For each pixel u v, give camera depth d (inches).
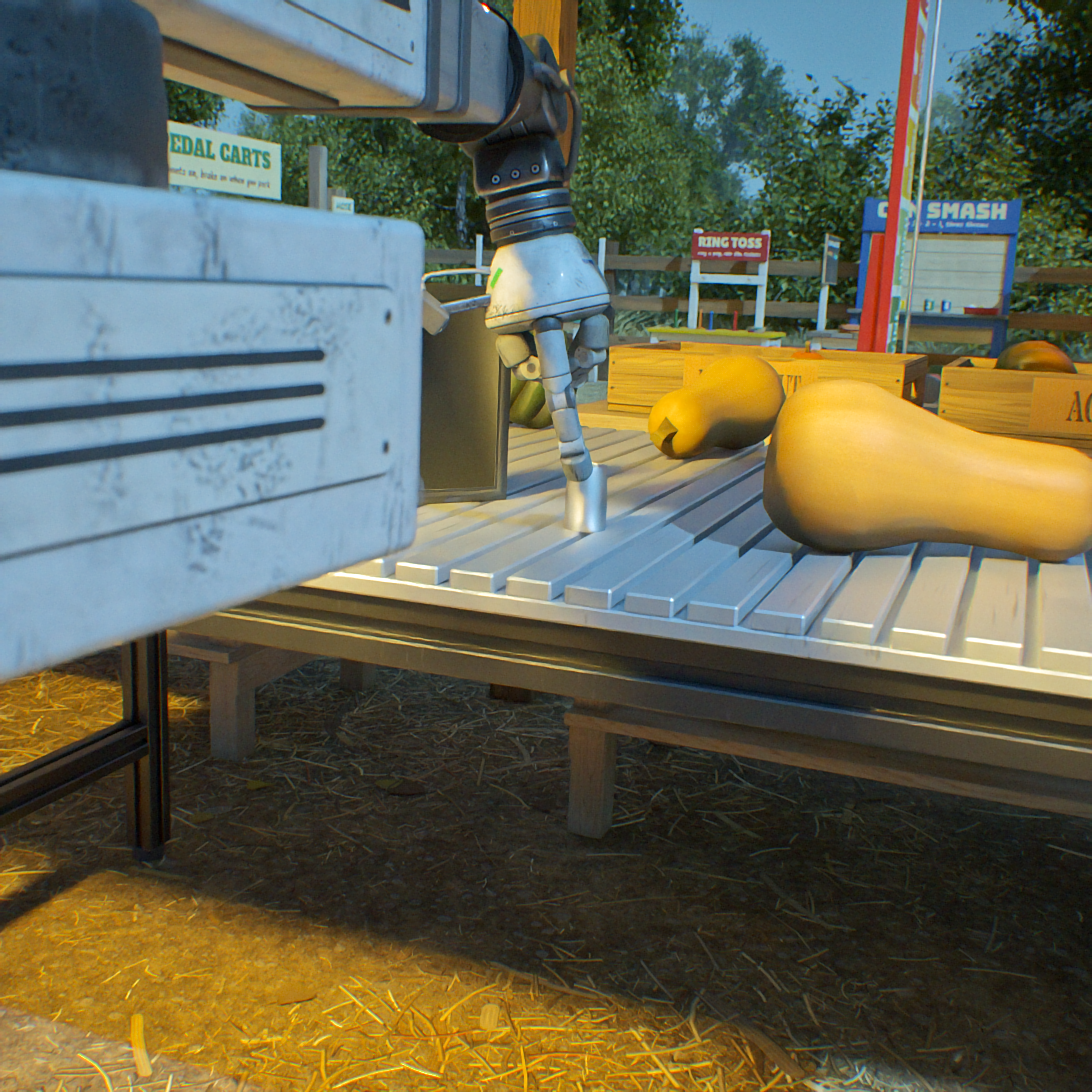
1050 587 30.49
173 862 74.76
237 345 10.43
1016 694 25.82
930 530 32.73
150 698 72.60
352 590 30.94
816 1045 59.10
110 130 12.02
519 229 33.02
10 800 63.04
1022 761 26.00
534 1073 56.14
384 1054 57.07
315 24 18.18
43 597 8.92
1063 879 77.29
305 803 83.89
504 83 29.35
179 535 10.15
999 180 575.58
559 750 95.35
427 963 64.83
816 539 32.84
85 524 9.13
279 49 17.61
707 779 90.86
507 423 39.10
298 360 11.21
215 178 220.60
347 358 11.92
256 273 10.62
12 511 8.51
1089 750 25.50
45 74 11.29
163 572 10.03
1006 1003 63.32
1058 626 26.80
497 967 64.72
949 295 416.24
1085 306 539.53
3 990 60.87
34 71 11.20
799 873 76.65
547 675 29.78
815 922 70.72
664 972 64.90
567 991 62.78
